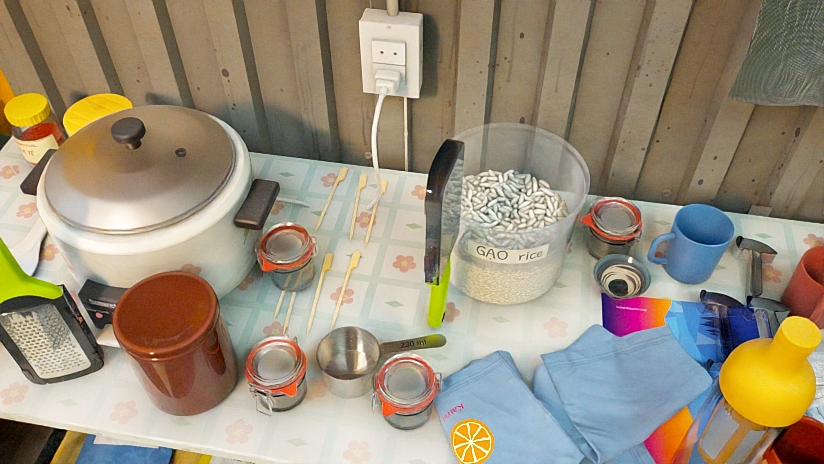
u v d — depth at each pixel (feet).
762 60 2.860
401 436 2.985
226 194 3.049
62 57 4.053
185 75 3.984
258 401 3.089
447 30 3.492
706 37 3.281
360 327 3.333
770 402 2.220
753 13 3.103
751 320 3.355
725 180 3.857
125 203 2.890
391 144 3.994
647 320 3.356
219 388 3.001
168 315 2.808
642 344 3.238
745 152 3.703
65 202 2.934
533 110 3.744
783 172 3.670
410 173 3.992
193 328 2.751
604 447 2.847
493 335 3.305
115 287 3.050
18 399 3.096
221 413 3.053
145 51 3.823
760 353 2.268
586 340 3.247
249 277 3.523
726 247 3.321
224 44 3.698
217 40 3.688
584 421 2.957
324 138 4.050
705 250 3.282
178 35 3.799
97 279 3.046
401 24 3.296
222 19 3.588
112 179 2.939
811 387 2.232
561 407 2.990
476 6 3.291
